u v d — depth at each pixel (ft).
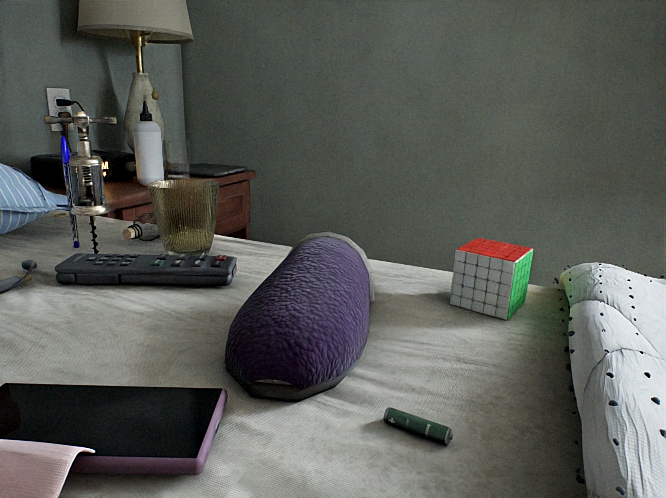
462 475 0.878
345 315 1.194
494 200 4.690
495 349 1.349
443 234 4.975
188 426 0.912
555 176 4.422
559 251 4.575
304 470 0.876
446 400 1.104
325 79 5.043
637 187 4.187
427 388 1.148
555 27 4.121
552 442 0.974
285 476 0.860
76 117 1.814
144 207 3.479
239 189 4.590
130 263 1.710
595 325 1.059
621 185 4.232
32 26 3.984
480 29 4.353
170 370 1.177
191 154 5.962
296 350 1.070
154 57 5.284
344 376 1.138
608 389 0.796
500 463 0.911
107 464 0.819
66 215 2.684
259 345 1.084
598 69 4.077
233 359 1.106
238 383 1.132
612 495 0.586
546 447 0.959
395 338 1.394
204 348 1.290
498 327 1.484
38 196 2.181
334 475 0.867
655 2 3.808
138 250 2.116
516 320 1.539
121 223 2.552
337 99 5.048
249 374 1.058
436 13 4.462
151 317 1.470
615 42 3.981
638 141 4.097
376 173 5.089
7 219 2.075
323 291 1.228
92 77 4.593
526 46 4.244
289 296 1.200
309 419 1.019
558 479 0.875
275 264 1.997
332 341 1.109
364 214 5.263
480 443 0.965
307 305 1.173
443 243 5.000
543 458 0.928
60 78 4.288
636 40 3.921
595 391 0.816
